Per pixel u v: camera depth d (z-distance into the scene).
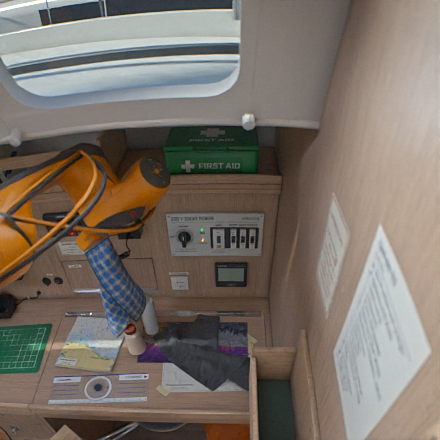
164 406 1.109
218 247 1.168
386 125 0.287
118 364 1.202
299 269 0.747
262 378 0.805
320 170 0.541
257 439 0.635
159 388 1.146
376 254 0.334
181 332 1.276
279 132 1.004
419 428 0.251
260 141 1.129
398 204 0.280
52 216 1.066
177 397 1.127
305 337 0.672
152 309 1.184
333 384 0.491
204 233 1.139
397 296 0.291
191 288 1.348
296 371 0.726
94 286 1.340
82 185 0.594
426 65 0.209
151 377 1.171
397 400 0.291
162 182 0.636
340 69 0.398
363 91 0.332
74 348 1.237
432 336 0.236
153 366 1.196
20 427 1.279
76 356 1.216
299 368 0.694
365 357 0.369
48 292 1.365
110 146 0.972
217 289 1.350
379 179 0.316
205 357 1.192
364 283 0.370
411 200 0.257
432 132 0.215
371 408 0.349
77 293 1.369
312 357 0.626
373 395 0.345
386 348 0.315
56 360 1.215
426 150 0.226
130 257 1.231
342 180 0.431
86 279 1.311
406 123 0.250
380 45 0.276
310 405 0.590
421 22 0.205
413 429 0.260
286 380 0.803
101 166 0.508
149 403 1.115
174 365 1.198
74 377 1.170
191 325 1.294
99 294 1.375
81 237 0.772
